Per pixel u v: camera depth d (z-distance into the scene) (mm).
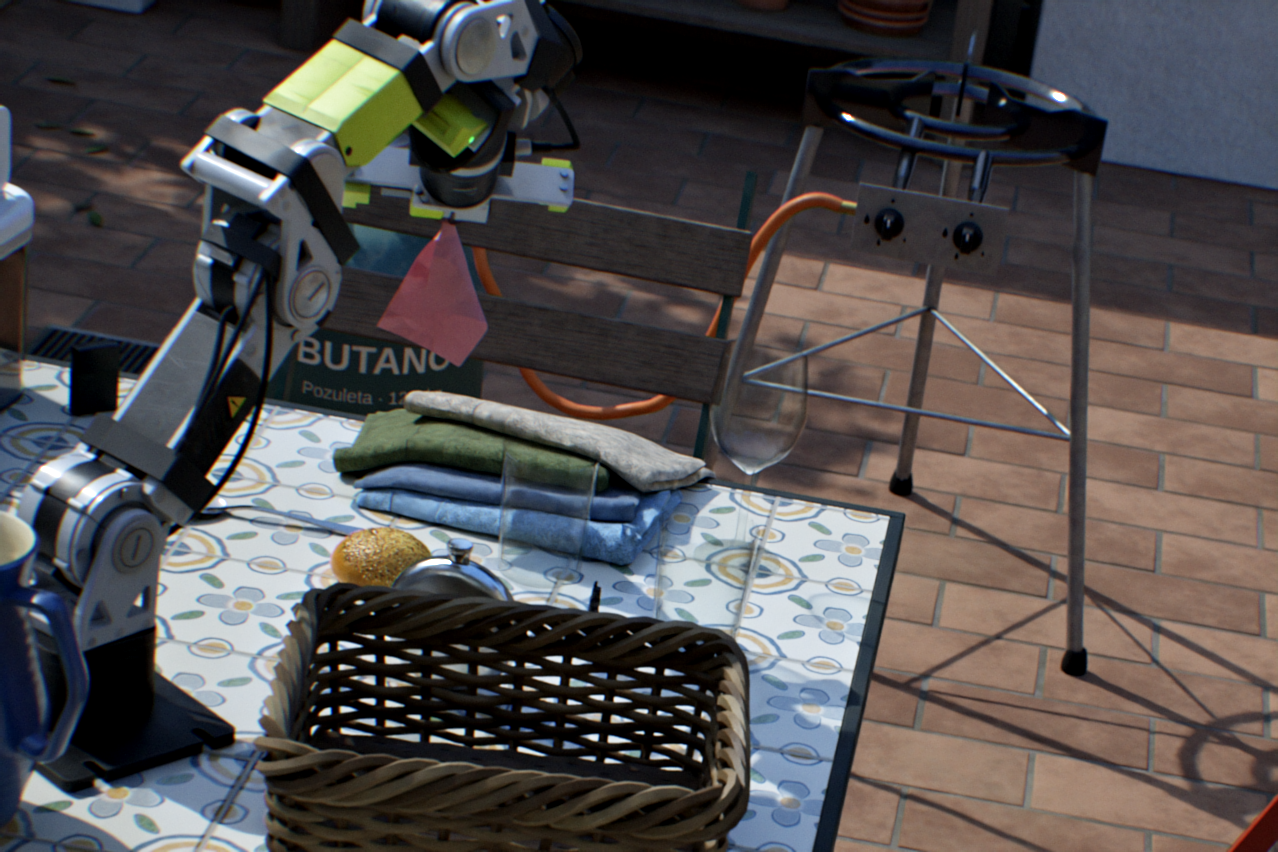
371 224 2816
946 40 5732
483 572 2068
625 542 2313
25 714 1827
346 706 2023
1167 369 4944
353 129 1969
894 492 4352
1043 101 5834
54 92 5366
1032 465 4518
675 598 2285
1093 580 4191
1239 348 5075
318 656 1993
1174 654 4022
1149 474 4549
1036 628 4033
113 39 5666
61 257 4696
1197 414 4790
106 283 4630
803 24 5692
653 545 2361
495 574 2279
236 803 1941
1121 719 3835
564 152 5479
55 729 1809
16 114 5238
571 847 1937
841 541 2416
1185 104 5805
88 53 5573
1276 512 4487
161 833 1898
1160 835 3592
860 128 3666
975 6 5579
